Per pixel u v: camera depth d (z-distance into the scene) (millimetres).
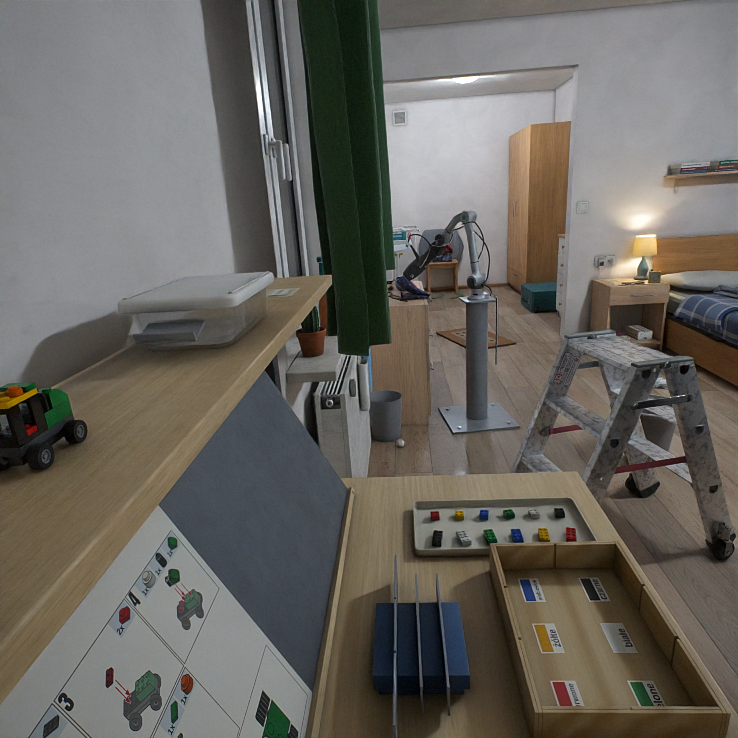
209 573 573
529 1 3630
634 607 734
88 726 378
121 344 610
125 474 276
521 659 611
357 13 1045
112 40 621
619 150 4179
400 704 622
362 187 1149
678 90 4025
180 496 596
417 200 7430
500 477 1103
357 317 1142
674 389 1682
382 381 3112
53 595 194
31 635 182
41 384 474
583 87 4055
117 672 419
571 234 4401
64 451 309
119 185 622
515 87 6590
